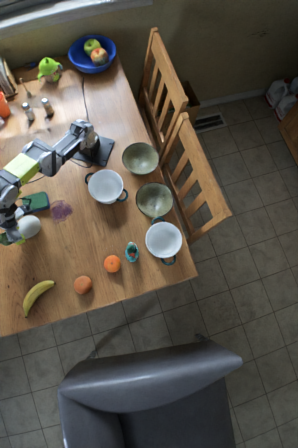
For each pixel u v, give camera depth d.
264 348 1.616
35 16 1.014
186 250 1.007
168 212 0.975
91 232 1.017
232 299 1.691
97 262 0.988
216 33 1.404
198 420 1.074
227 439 1.085
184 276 0.982
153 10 1.173
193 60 1.562
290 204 1.868
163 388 0.913
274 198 1.877
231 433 1.113
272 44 1.588
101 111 1.158
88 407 0.925
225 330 1.641
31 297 0.918
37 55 1.217
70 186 1.064
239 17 1.330
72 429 0.864
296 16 1.394
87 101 1.170
